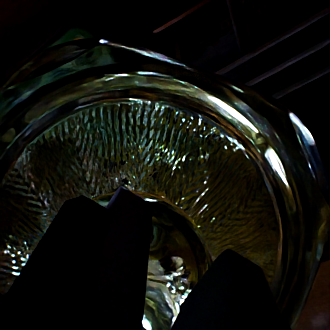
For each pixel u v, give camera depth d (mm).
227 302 65
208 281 76
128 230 57
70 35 335
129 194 68
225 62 292
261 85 319
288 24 270
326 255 1358
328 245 1792
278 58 291
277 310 62
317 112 1146
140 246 55
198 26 333
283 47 293
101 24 357
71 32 333
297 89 1246
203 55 312
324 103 1150
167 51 350
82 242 55
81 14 347
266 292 66
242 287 63
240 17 192
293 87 298
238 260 71
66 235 54
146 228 61
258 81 294
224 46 301
